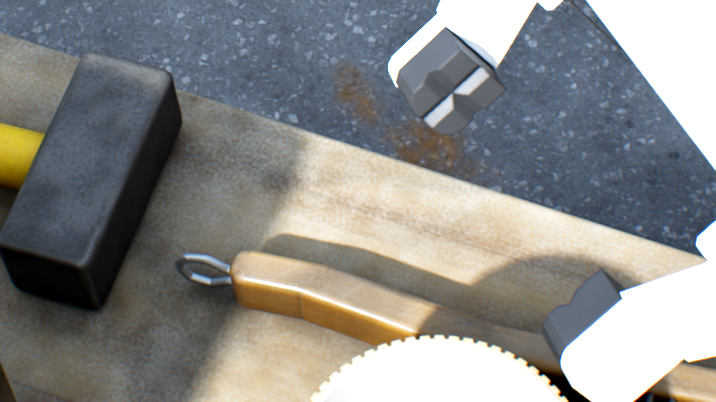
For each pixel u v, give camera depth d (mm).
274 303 844
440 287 858
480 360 724
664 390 797
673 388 797
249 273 837
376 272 864
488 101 467
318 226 878
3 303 869
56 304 867
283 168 896
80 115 868
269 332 853
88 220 839
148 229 883
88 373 848
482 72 463
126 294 867
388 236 873
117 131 862
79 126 865
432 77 461
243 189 891
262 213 884
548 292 854
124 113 866
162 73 877
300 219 881
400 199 883
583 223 870
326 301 829
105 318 861
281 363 844
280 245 875
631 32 412
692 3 404
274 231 879
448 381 740
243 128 908
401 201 882
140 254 877
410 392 745
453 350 724
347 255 870
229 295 863
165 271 872
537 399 718
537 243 867
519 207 877
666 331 385
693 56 396
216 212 886
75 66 933
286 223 880
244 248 875
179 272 871
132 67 879
